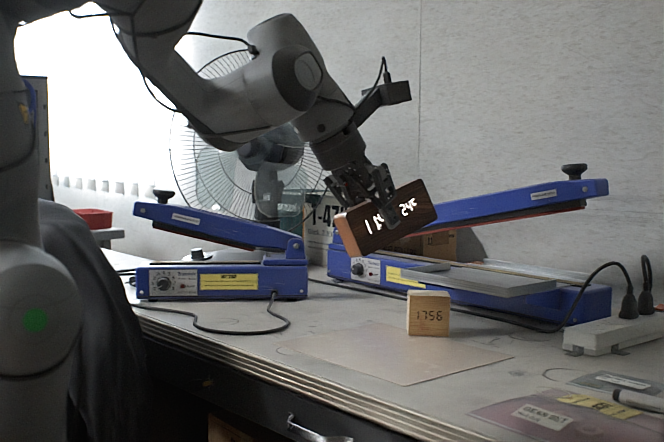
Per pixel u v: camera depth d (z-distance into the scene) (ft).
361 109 4.151
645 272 4.268
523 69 5.553
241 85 3.641
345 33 6.868
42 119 6.192
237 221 5.094
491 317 4.638
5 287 2.349
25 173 2.593
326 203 6.367
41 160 6.213
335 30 6.959
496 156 5.768
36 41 11.301
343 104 3.947
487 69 5.780
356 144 4.020
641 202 4.970
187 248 9.009
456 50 5.981
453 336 4.247
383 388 3.369
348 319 4.620
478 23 5.815
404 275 4.659
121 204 10.131
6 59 2.537
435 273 4.795
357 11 6.742
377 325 4.457
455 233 5.846
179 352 4.548
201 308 4.883
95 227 8.766
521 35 5.548
